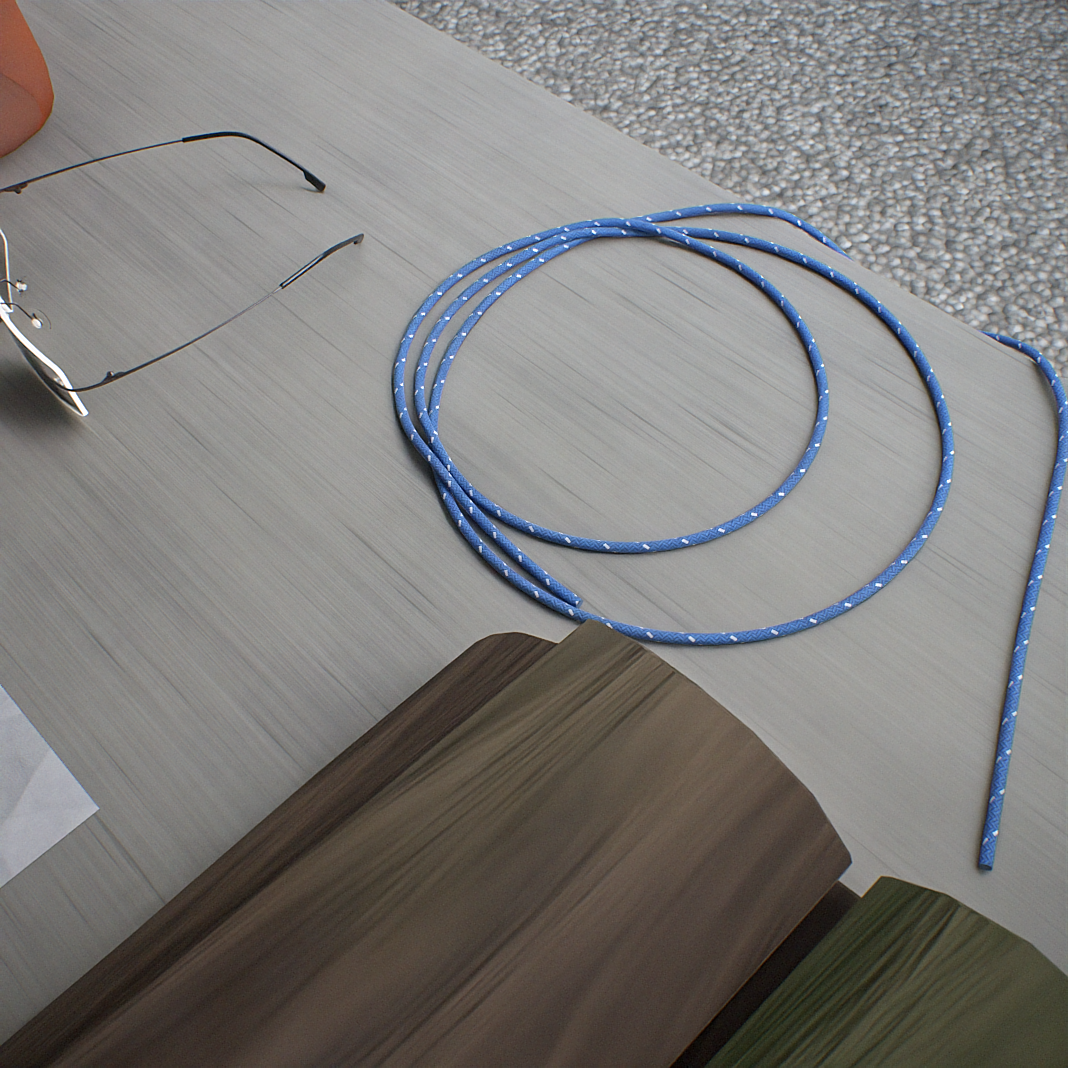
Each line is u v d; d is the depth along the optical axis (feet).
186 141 1.653
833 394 1.426
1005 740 1.132
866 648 1.213
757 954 0.802
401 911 0.779
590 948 0.767
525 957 0.758
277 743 1.172
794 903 0.820
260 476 1.381
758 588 1.262
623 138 1.748
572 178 1.695
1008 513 1.310
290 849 0.933
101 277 1.603
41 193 1.719
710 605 1.251
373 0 2.006
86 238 1.654
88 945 1.059
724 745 0.847
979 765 1.131
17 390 1.480
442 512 1.339
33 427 1.441
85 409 1.417
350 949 0.764
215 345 1.516
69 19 2.005
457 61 1.886
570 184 1.687
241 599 1.278
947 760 1.136
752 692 1.187
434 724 0.991
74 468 1.399
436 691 1.054
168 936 0.915
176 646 1.245
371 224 1.650
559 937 0.767
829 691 1.185
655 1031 0.762
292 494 1.363
